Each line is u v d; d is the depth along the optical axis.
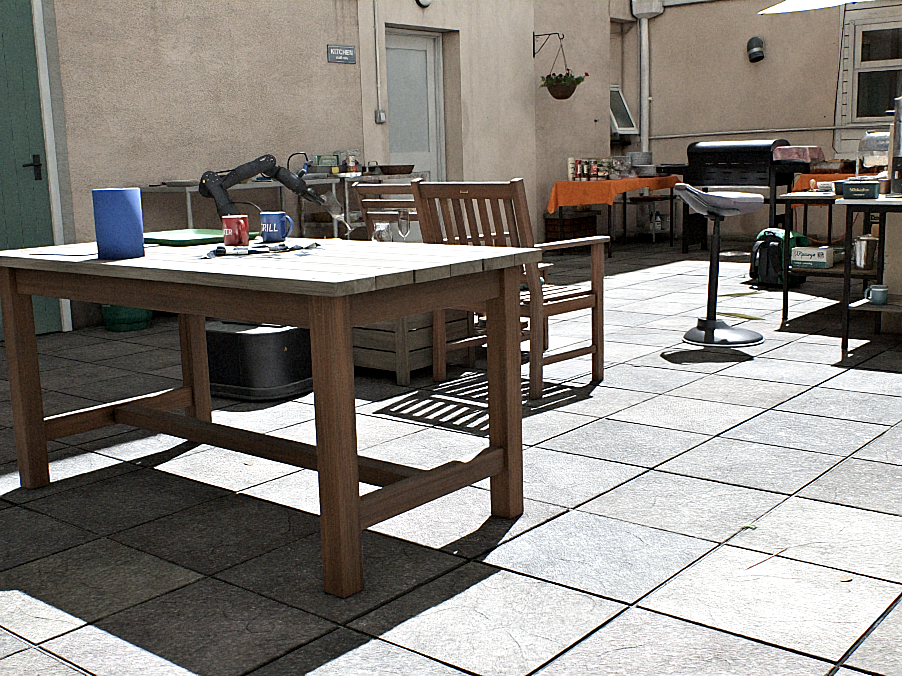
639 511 3.028
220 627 2.361
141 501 3.246
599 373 4.700
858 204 5.093
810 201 5.962
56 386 4.944
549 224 10.397
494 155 9.695
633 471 3.392
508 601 2.453
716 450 3.596
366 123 8.383
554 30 10.251
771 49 10.556
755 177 9.413
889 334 5.598
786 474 3.316
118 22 6.620
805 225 8.719
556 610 2.398
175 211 7.075
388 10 8.459
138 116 6.792
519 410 2.972
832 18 10.132
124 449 3.834
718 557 2.674
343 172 7.934
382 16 8.412
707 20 10.935
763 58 10.506
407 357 4.715
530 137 10.102
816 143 10.415
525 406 4.285
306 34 7.821
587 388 4.571
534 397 4.391
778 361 5.004
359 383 4.807
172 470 3.558
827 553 2.678
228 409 4.392
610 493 3.191
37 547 2.886
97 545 2.886
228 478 3.451
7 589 2.608
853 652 2.162
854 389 4.406
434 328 4.752
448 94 9.339
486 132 9.573
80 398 4.679
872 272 5.825
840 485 3.195
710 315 5.520
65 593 2.573
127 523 3.053
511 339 2.912
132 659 2.222
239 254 2.941
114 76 6.633
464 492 3.237
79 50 6.434
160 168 6.954
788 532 2.830
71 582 2.638
